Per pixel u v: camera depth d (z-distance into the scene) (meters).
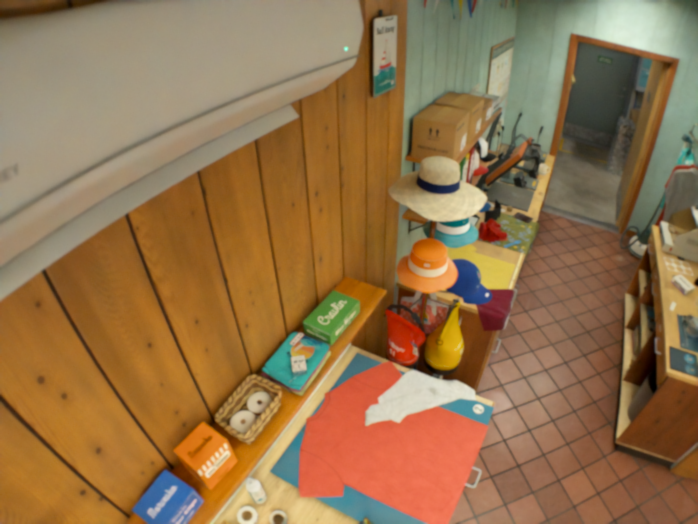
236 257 1.113
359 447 1.577
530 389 2.809
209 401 1.177
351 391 1.795
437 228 1.859
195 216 0.932
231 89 0.634
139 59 0.463
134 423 0.914
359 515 1.356
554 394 2.758
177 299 0.954
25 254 0.536
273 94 0.748
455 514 2.131
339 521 1.356
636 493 2.077
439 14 1.866
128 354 0.853
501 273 2.516
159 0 0.468
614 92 6.009
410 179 1.702
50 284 0.644
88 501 0.809
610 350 3.041
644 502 2.023
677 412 1.927
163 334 0.940
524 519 2.061
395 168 1.943
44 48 0.355
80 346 0.729
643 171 3.863
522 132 4.410
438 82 2.132
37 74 0.355
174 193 0.855
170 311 0.943
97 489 0.839
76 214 0.549
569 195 5.101
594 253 4.091
